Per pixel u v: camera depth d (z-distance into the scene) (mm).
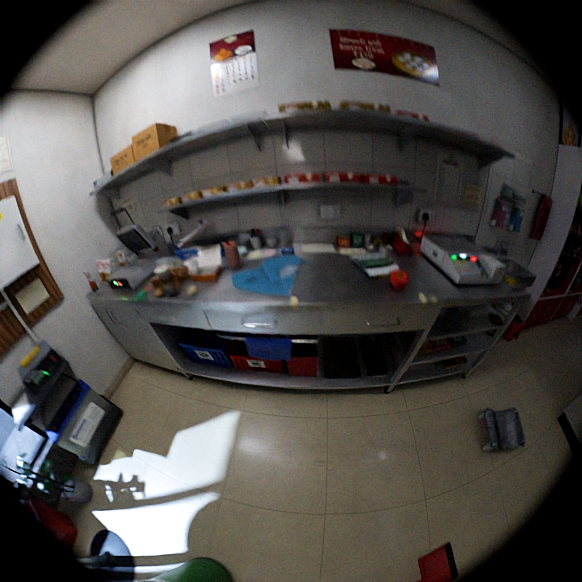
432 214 901
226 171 987
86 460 463
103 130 760
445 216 917
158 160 851
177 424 964
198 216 1172
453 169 734
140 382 1233
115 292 898
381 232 1064
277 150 894
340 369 1135
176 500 523
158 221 1216
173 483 610
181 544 299
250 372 1191
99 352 1033
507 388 676
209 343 1430
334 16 347
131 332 1051
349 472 678
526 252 813
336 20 365
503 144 484
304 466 749
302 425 974
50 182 520
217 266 927
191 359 1281
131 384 1201
